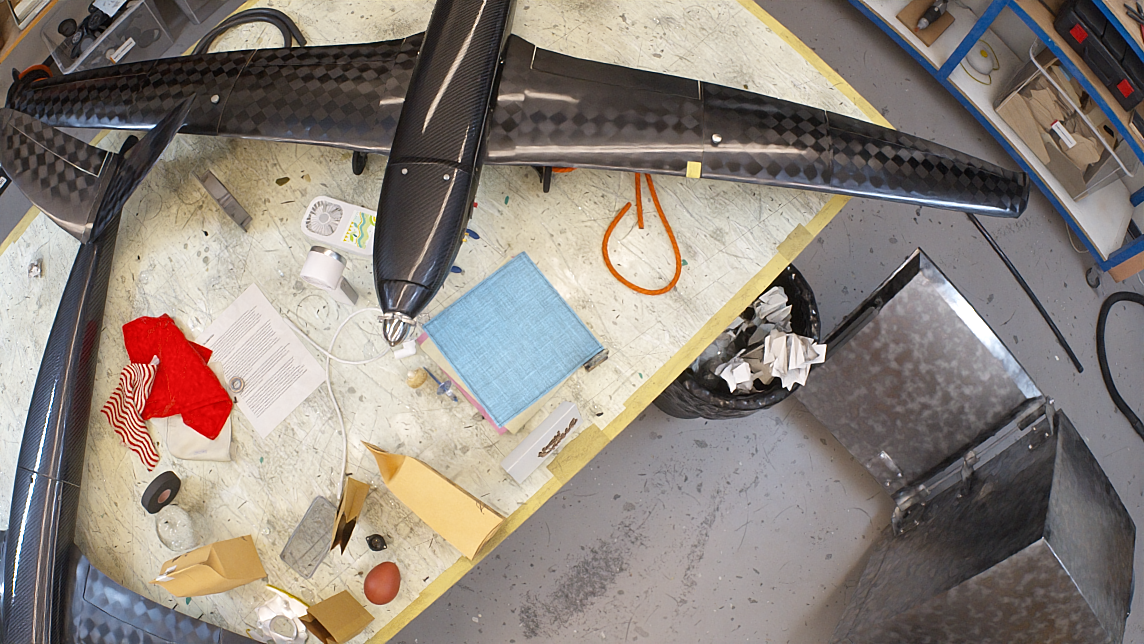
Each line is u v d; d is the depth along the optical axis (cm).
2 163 109.8
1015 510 135.4
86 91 124.6
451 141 112.8
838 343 178.2
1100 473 142.3
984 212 118.2
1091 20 146.2
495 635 195.2
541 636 195.2
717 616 196.2
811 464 205.9
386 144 120.8
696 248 131.7
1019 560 121.6
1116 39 145.4
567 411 114.9
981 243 222.0
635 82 125.9
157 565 118.0
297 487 122.0
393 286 104.7
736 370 148.8
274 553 119.2
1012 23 214.0
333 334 128.0
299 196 133.9
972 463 171.4
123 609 105.3
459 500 111.4
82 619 102.8
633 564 199.9
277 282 130.1
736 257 131.4
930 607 142.0
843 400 188.0
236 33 143.1
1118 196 207.7
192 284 130.1
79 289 118.2
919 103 233.9
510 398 125.2
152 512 115.5
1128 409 204.2
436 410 125.1
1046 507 122.9
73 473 111.5
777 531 201.6
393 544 120.0
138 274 130.6
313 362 126.7
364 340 127.8
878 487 204.1
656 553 200.5
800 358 143.6
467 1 123.8
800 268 219.2
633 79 126.3
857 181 118.8
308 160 135.6
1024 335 214.7
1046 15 163.4
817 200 134.1
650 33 142.1
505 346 127.2
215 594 117.2
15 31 175.7
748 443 207.4
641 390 126.0
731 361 151.3
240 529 120.1
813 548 200.3
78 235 120.4
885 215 223.5
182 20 242.0
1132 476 202.2
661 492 204.4
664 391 168.4
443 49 119.5
